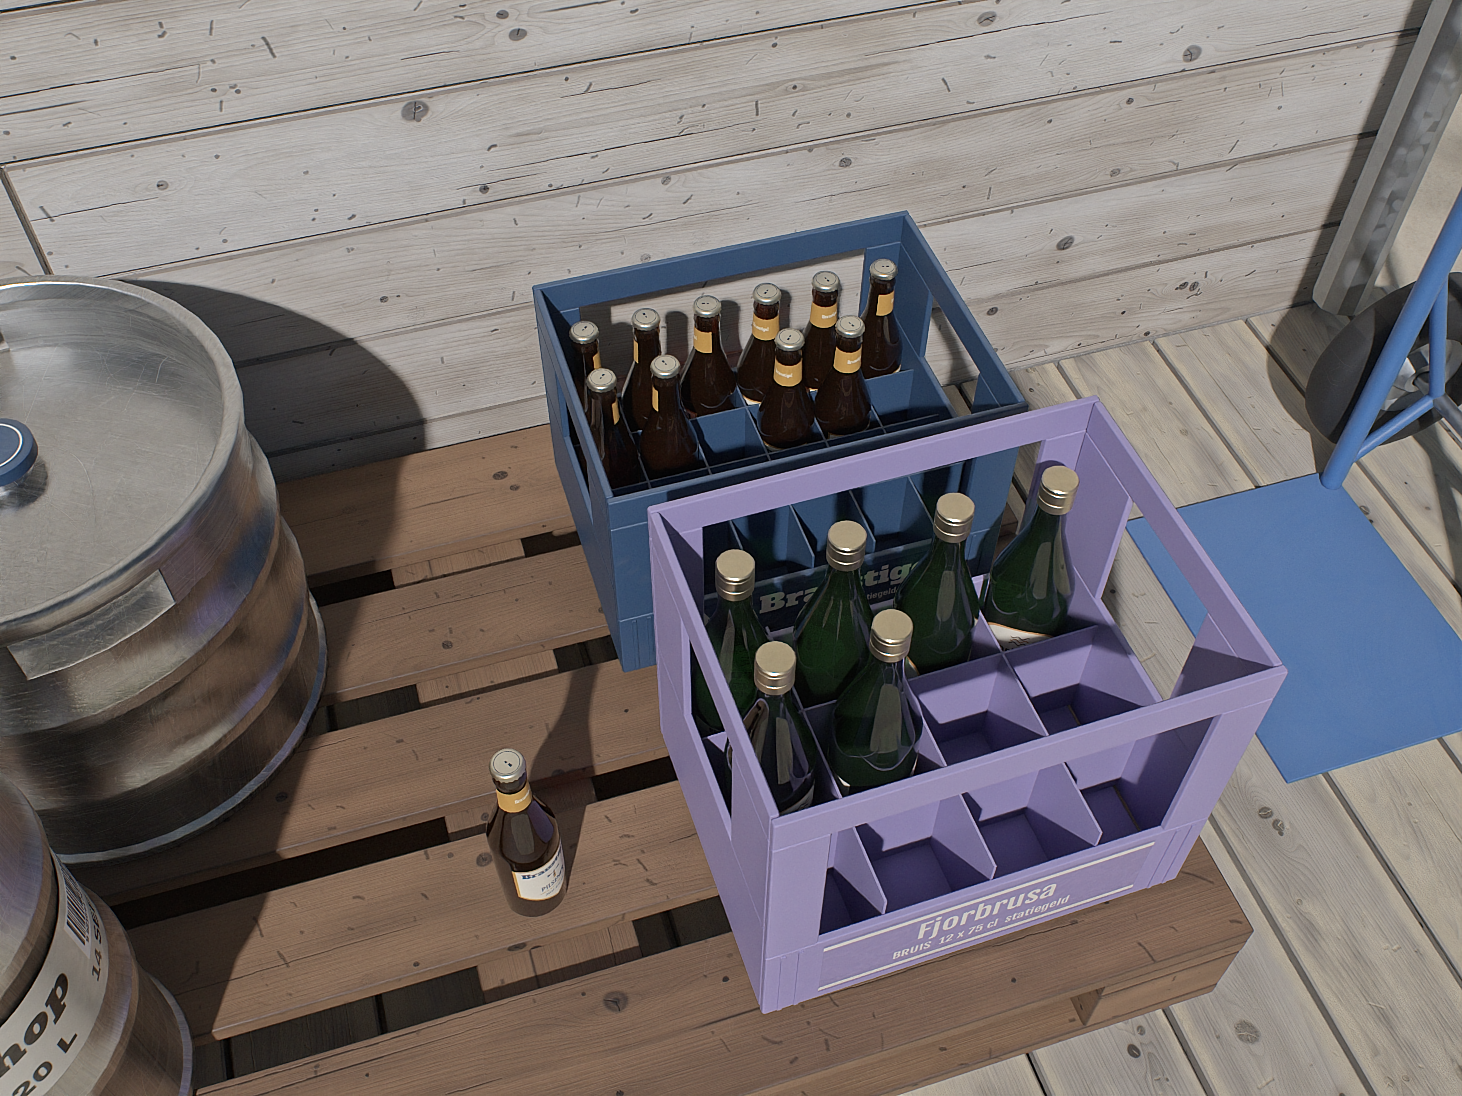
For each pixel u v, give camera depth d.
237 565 1.217
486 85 1.384
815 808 0.978
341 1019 1.381
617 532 1.279
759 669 1.089
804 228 1.642
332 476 1.626
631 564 1.320
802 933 1.123
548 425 1.677
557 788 1.403
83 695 1.145
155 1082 1.129
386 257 1.496
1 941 0.888
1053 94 1.606
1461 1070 1.354
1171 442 1.861
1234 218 1.851
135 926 1.417
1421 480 1.821
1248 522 1.768
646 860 1.331
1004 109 1.602
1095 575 1.300
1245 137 1.747
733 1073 1.209
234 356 1.532
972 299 1.826
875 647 1.120
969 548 1.470
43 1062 0.969
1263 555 1.735
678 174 1.531
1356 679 1.623
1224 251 1.894
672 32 1.402
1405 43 1.710
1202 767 1.133
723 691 1.037
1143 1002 1.352
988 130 1.615
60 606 1.061
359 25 1.299
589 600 1.520
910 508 1.492
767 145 1.539
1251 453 1.849
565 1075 1.207
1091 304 1.893
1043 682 1.368
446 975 1.409
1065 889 1.237
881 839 1.286
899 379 1.579
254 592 1.240
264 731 1.342
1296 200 1.862
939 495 1.520
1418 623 1.672
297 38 1.290
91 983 1.010
